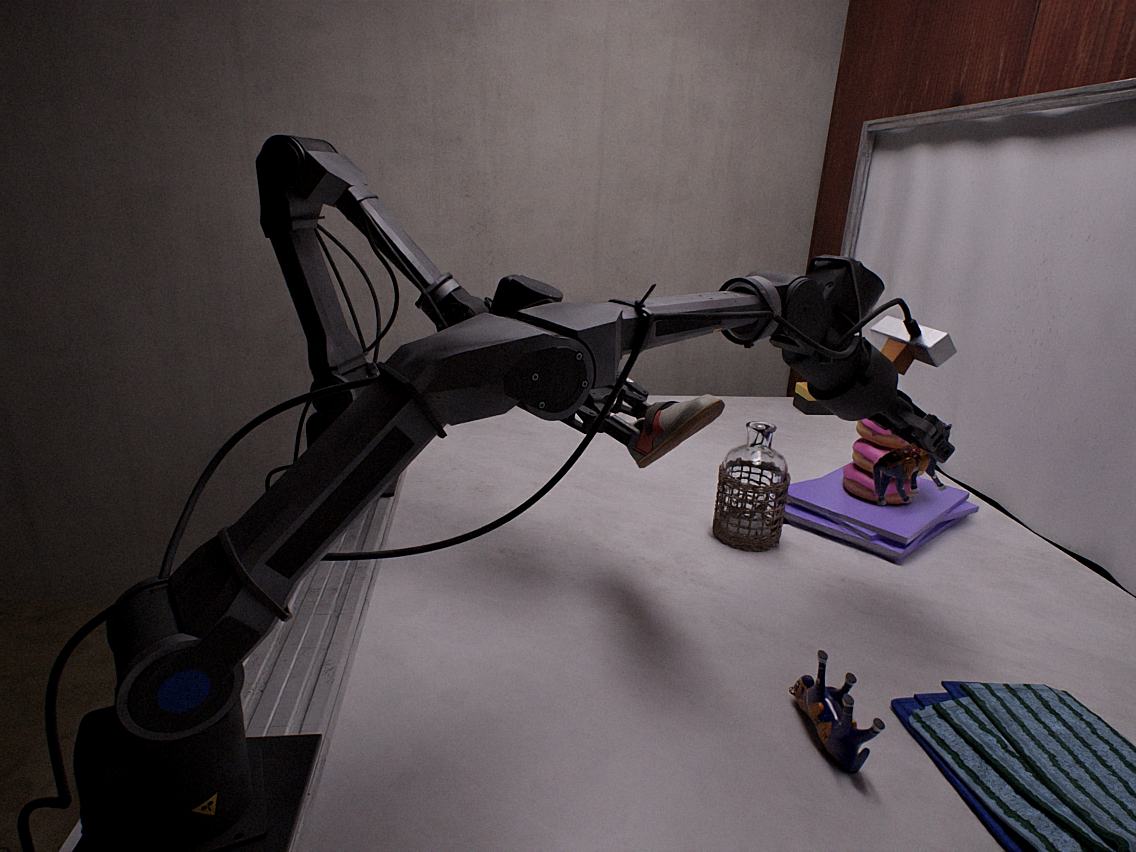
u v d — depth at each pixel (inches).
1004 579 34.78
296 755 19.98
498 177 68.03
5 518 73.84
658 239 71.75
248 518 16.97
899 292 53.23
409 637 28.22
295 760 19.82
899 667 27.87
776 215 72.29
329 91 63.98
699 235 72.08
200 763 16.46
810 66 67.89
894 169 54.72
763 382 78.35
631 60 65.92
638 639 28.77
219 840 17.22
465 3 62.87
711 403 26.61
